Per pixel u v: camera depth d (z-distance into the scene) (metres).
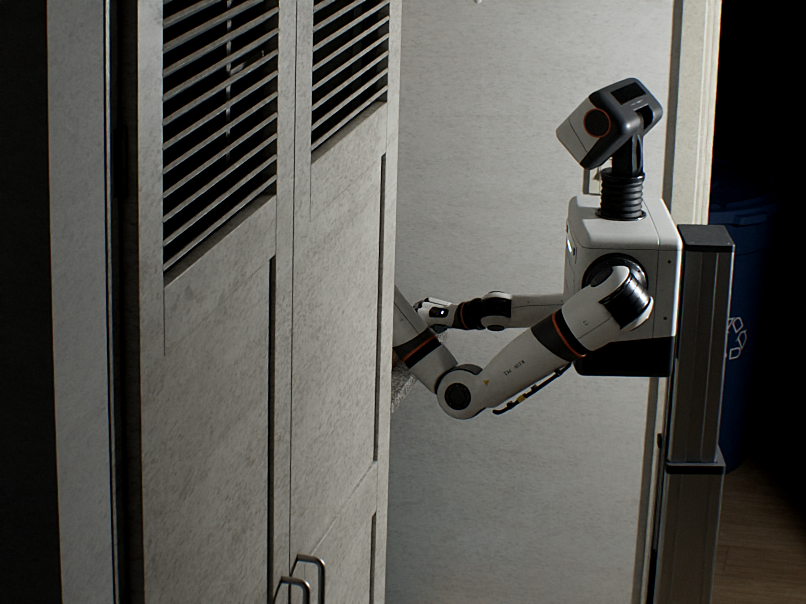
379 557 3.373
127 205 2.129
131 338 2.169
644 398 4.564
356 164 2.980
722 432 5.989
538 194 4.503
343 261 2.989
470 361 4.651
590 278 3.583
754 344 5.992
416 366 3.629
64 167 1.979
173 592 2.373
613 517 4.662
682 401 3.753
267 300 2.636
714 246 3.667
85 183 2.036
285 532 2.797
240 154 3.297
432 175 4.556
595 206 3.768
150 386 2.214
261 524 2.704
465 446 4.711
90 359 2.094
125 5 2.069
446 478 4.746
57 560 2.061
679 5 4.306
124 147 2.106
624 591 4.705
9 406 2.026
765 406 6.620
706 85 4.337
